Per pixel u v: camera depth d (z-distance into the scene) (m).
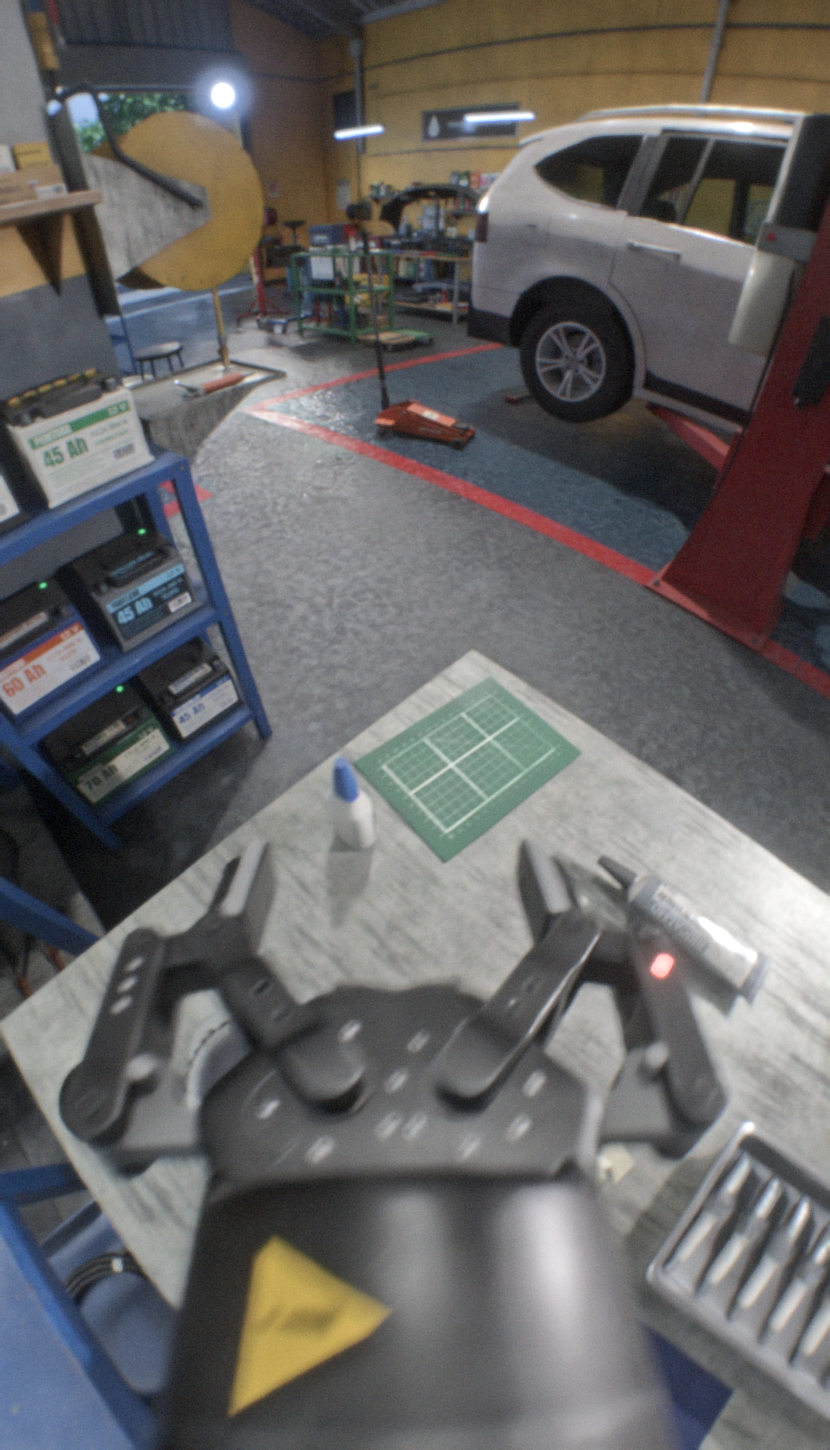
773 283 1.168
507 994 0.109
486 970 0.386
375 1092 0.092
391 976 0.381
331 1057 0.091
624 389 2.445
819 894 0.419
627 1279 0.056
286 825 0.456
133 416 0.794
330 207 7.871
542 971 0.115
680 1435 0.186
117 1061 0.091
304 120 6.393
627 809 0.474
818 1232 0.253
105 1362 0.230
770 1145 0.276
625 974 0.133
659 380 2.241
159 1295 0.467
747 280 1.233
